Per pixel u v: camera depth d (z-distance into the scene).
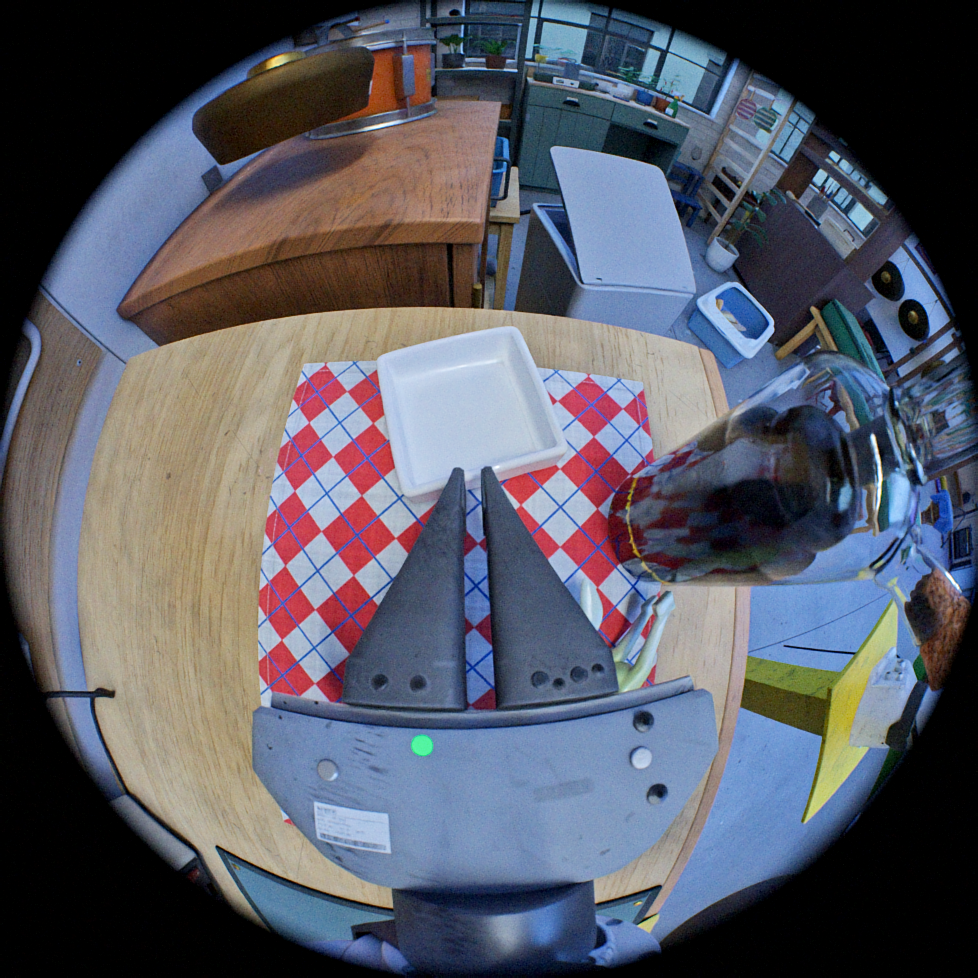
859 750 0.171
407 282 0.239
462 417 0.189
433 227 0.180
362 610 0.164
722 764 0.145
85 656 0.116
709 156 1.200
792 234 0.927
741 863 0.562
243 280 0.203
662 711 0.063
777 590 1.036
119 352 0.188
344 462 0.184
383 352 0.210
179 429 0.187
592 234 0.482
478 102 0.319
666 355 0.226
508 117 1.135
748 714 0.889
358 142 0.234
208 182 0.202
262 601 0.159
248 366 0.204
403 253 0.208
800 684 0.377
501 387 0.195
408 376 0.192
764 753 0.824
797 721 0.339
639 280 0.519
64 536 0.127
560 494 0.187
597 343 0.223
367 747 0.058
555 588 0.095
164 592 0.155
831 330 0.920
